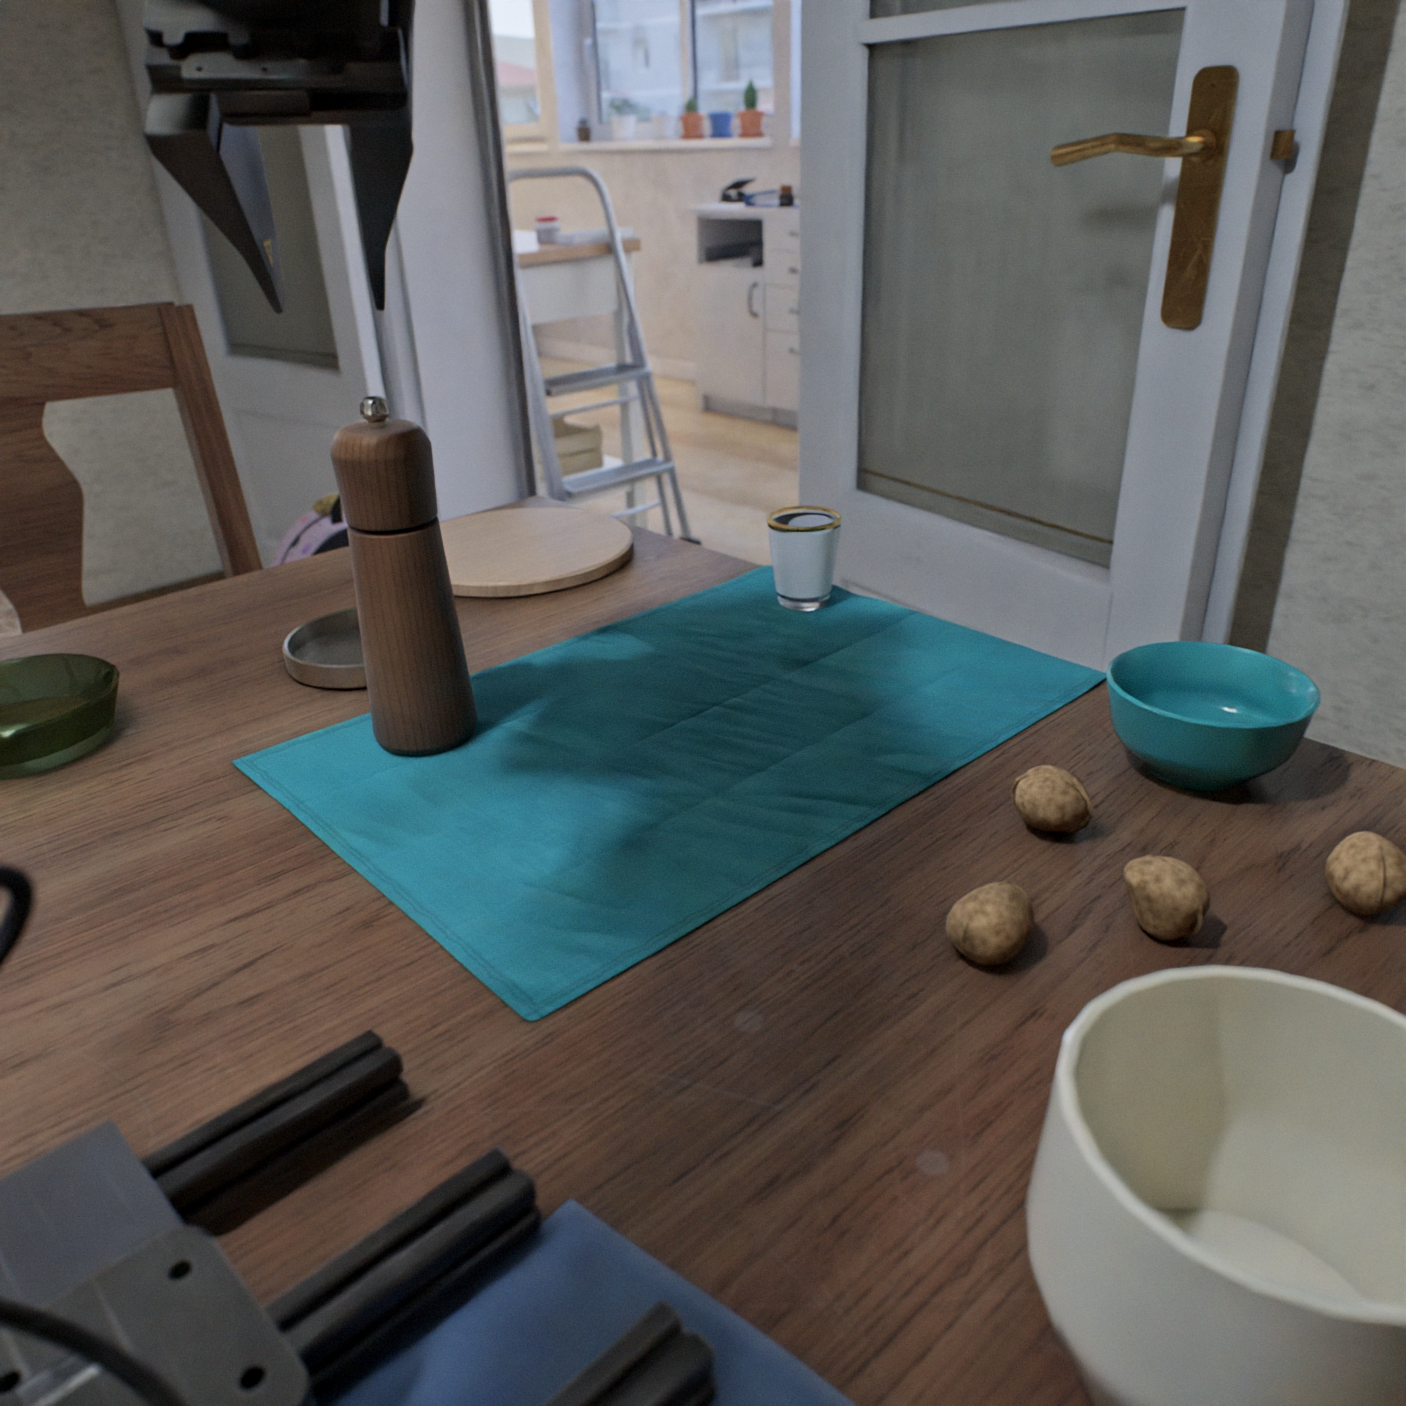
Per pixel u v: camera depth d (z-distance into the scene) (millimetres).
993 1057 398
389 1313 307
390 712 593
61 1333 217
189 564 2894
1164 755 531
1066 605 1266
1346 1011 296
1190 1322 236
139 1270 289
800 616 758
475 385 2577
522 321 2613
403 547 557
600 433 3188
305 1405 259
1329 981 427
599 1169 361
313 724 644
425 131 2319
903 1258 329
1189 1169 333
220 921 484
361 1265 307
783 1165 360
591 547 864
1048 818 504
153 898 500
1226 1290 228
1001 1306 315
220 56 367
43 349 1082
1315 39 938
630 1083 393
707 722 628
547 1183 357
